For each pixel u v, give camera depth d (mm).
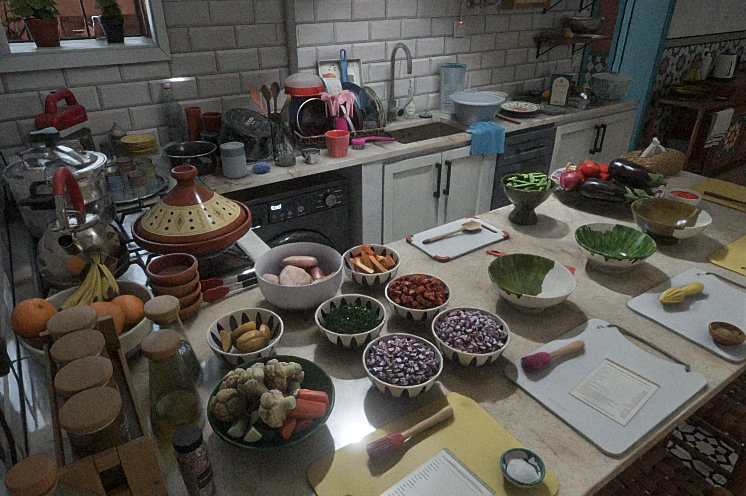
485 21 2915
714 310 1173
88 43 2100
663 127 4523
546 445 843
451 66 2839
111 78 2062
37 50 1906
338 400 930
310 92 2268
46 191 1278
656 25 3956
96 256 1083
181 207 1236
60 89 1878
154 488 622
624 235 1388
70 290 1069
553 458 821
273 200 2072
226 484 776
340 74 2479
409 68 2435
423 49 2743
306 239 2190
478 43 2943
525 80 3295
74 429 554
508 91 3240
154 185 1868
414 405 920
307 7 2297
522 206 1559
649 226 1436
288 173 2004
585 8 3343
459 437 852
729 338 1051
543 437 858
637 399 923
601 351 1043
